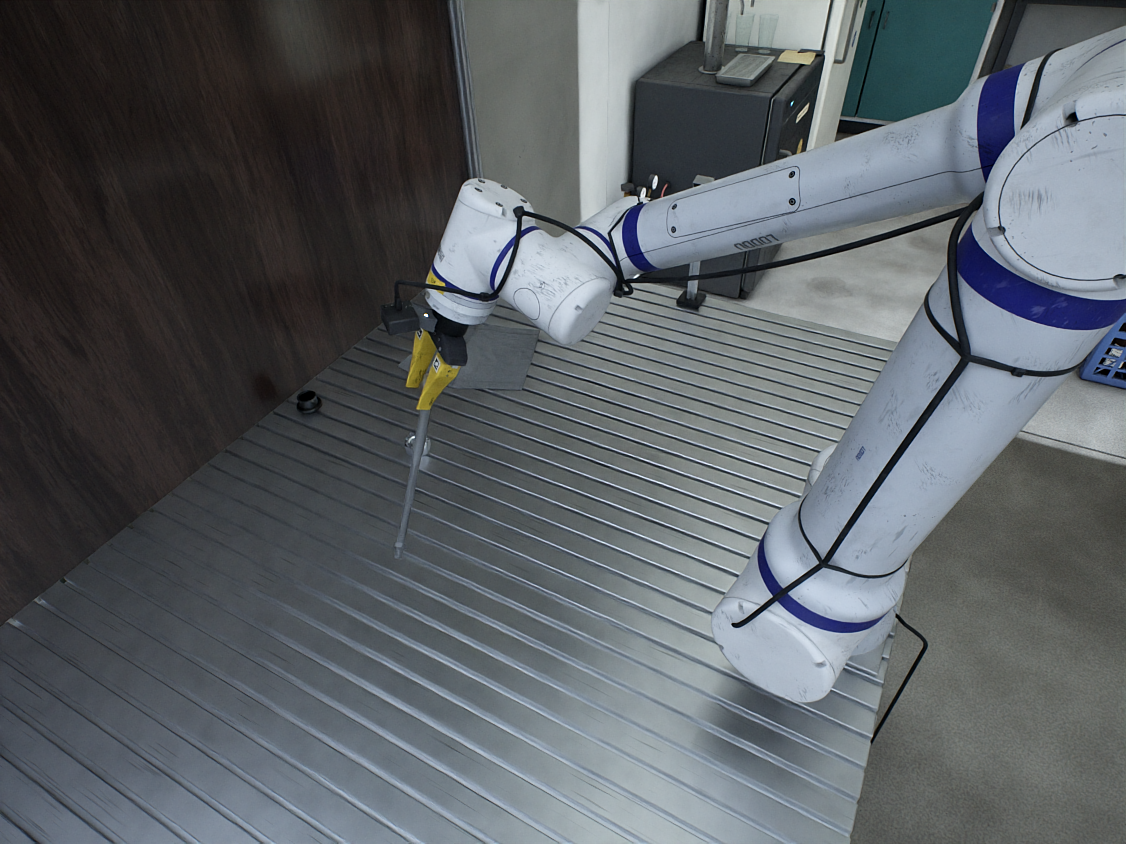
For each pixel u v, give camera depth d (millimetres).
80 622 1199
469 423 1529
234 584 1242
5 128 997
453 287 928
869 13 4217
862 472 664
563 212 2758
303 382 1645
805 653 818
